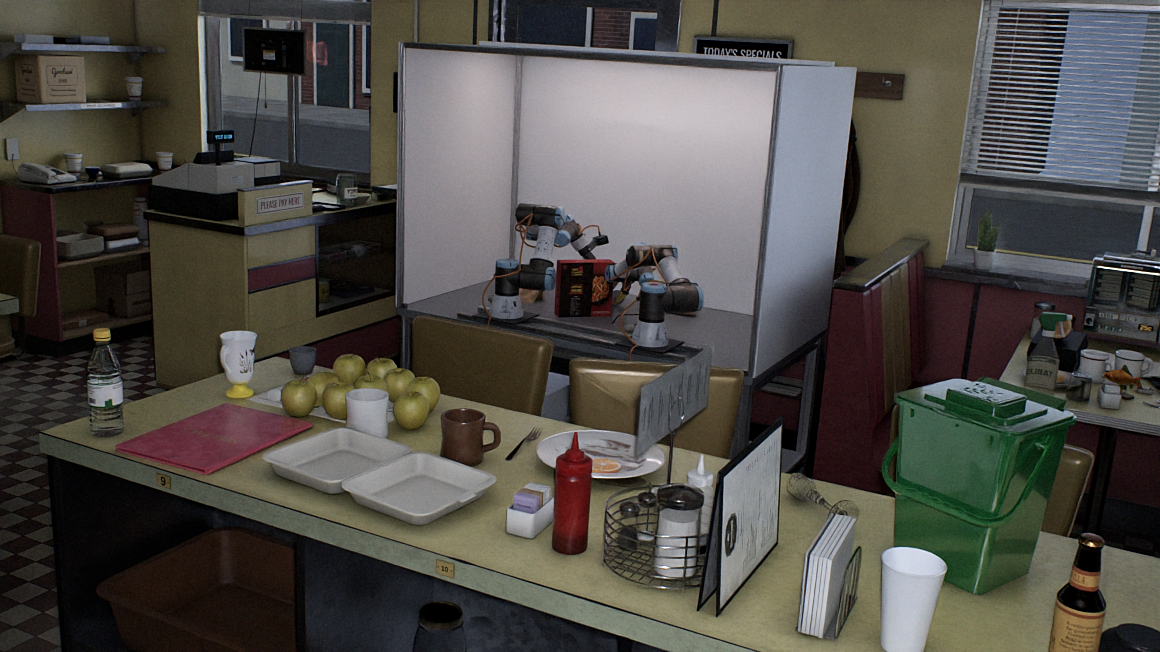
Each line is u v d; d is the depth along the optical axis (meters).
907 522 1.842
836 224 4.121
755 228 4.317
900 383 4.133
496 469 2.161
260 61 5.864
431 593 2.370
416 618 2.332
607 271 4.131
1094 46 4.082
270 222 4.813
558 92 4.616
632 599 1.686
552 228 4.032
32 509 4.015
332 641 2.078
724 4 4.693
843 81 3.884
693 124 4.356
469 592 2.329
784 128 3.400
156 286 5.013
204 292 4.879
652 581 1.746
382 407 2.250
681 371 1.741
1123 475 4.332
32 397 5.174
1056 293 4.304
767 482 1.805
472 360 2.996
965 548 1.759
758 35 4.652
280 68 5.810
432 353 3.057
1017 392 1.854
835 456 3.708
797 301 3.839
